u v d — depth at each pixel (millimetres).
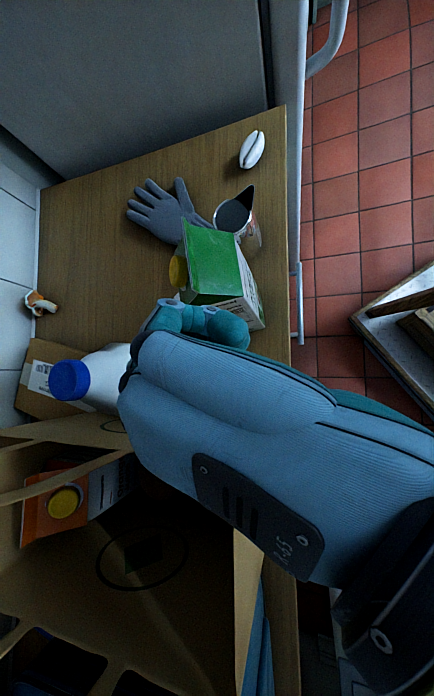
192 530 346
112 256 538
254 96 460
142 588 255
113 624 221
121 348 287
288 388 67
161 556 297
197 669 189
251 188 354
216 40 389
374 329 996
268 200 431
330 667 1042
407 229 1129
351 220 1206
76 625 221
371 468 55
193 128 516
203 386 73
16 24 375
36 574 275
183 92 454
